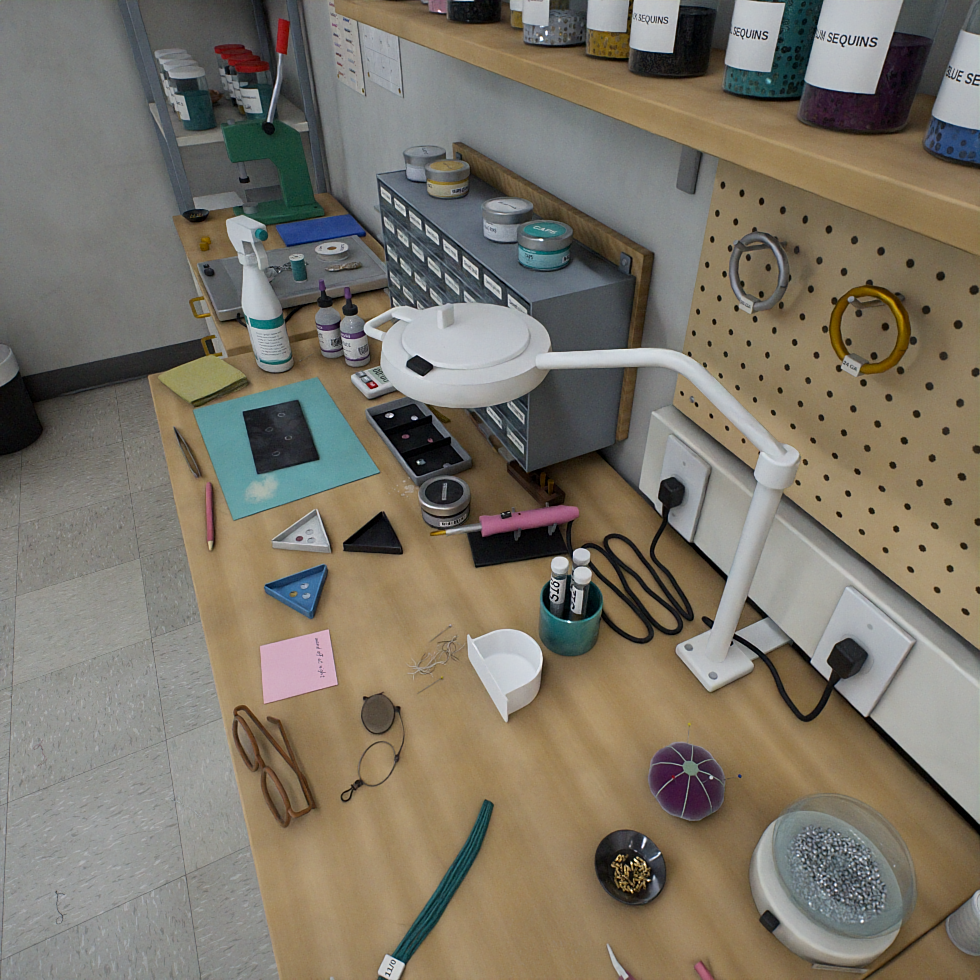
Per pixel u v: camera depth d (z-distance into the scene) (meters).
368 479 0.995
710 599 0.821
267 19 2.177
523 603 0.818
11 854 1.329
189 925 1.235
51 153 2.143
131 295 2.480
